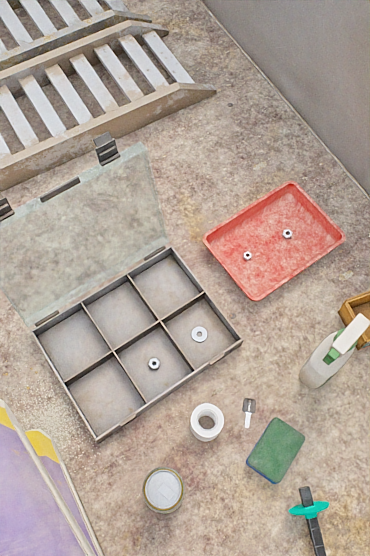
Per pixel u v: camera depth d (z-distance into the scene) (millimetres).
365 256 1095
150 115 1205
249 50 1300
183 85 1197
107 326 1021
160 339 1011
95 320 1025
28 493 597
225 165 1185
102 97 1197
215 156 1195
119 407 958
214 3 1342
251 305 1047
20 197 1145
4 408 680
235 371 992
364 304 1046
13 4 1367
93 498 899
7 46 1327
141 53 1254
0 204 795
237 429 949
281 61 1203
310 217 1125
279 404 968
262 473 891
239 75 1295
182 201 1145
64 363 990
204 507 895
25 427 946
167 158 1191
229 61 1314
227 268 1041
